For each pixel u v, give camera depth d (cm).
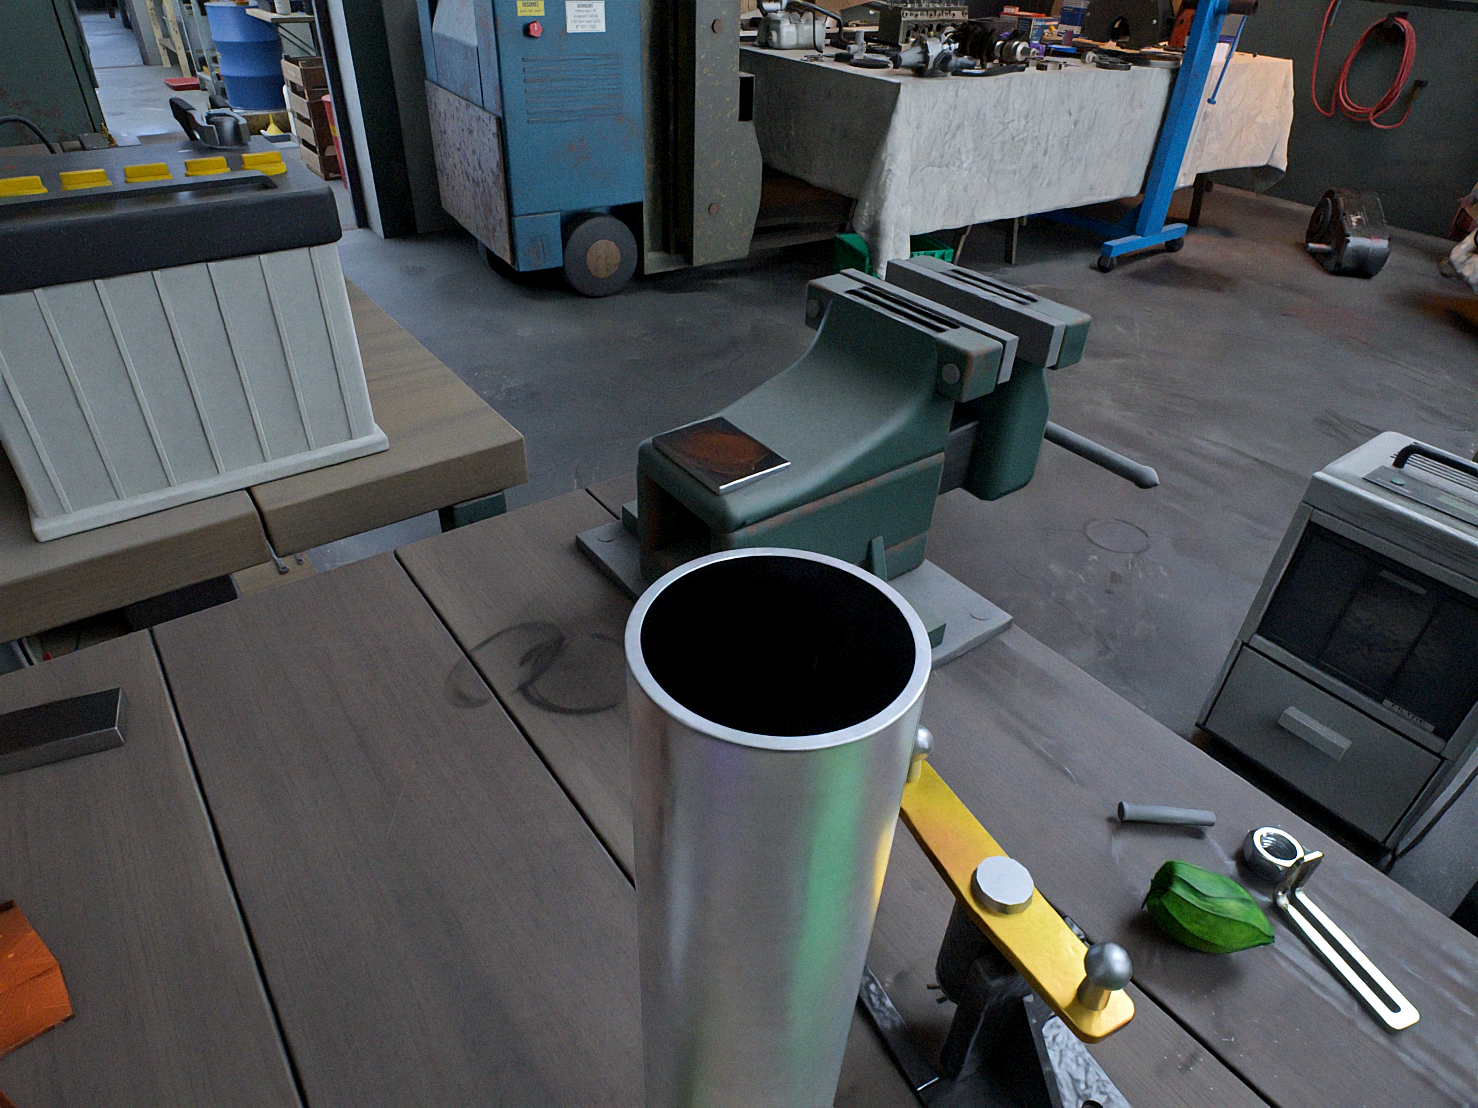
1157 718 169.8
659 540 49.8
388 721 44.1
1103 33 366.9
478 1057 31.4
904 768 11.8
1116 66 343.5
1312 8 474.1
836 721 14.7
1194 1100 31.0
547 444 247.8
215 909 35.6
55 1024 31.4
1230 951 34.2
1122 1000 25.9
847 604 13.3
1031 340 48.4
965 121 313.7
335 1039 31.7
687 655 13.8
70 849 37.5
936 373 46.0
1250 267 405.2
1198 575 208.1
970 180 329.5
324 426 59.0
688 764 10.8
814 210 455.5
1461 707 126.3
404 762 42.0
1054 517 226.4
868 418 46.5
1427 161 455.8
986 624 50.6
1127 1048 32.4
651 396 274.5
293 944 34.5
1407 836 149.0
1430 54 440.7
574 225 325.5
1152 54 366.3
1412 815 136.1
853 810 11.2
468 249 385.0
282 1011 32.4
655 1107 17.5
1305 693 144.1
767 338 315.2
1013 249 390.0
